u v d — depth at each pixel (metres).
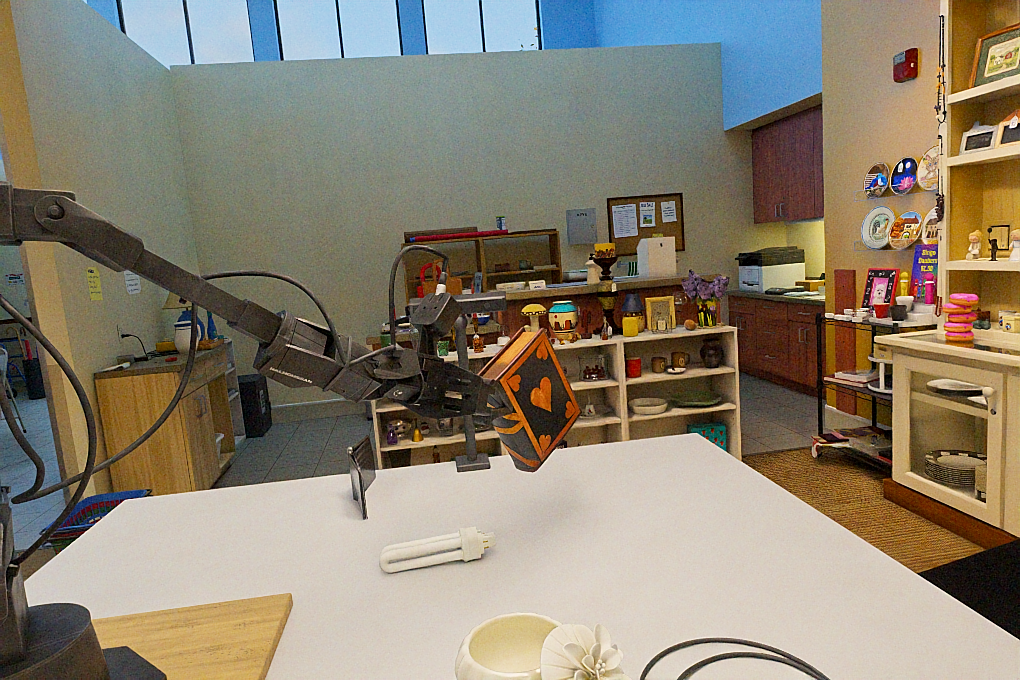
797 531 0.824
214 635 0.666
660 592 0.709
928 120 3.161
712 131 5.816
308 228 5.421
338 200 5.428
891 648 0.585
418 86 5.408
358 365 0.661
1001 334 2.644
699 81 5.744
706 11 5.922
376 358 0.677
